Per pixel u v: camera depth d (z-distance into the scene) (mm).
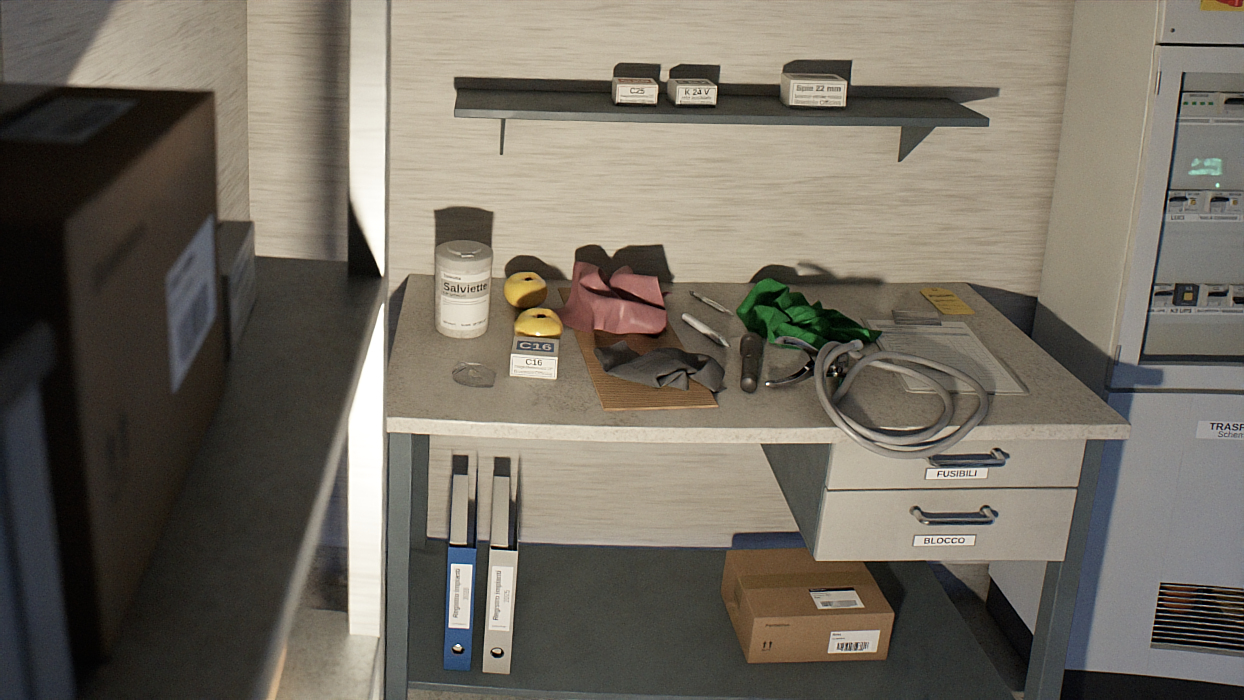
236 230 783
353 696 832
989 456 1460
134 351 449
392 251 2163
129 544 431
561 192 2106
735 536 2159
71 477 381
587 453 2172
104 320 408
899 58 1993
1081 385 1541
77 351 375
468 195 2129
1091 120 1826
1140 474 1711
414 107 2119
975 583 2107
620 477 2171
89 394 386
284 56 2137
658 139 2070
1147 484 1711
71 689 339
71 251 371
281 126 2156
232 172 2034
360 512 899
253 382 665
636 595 1978
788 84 1912
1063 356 1862
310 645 900
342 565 2274
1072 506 1455
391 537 1600
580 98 2001
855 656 1741
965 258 2025
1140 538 1726
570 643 1836
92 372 391
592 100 1982
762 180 2055
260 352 712
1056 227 1932
